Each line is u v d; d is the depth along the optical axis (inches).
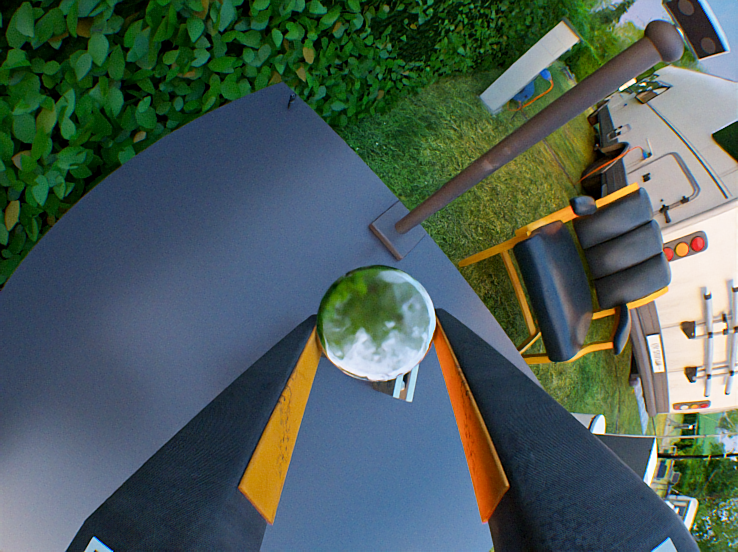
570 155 106.22
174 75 12.72
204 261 9.92
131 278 8.36
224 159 11.19
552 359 36.66
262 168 11.89
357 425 10.79
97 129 10.16
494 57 72.44
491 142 71.87
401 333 4.19
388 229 13.31
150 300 8.57
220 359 9.30
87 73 7.06
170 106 14.97
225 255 10.35
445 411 12.67
